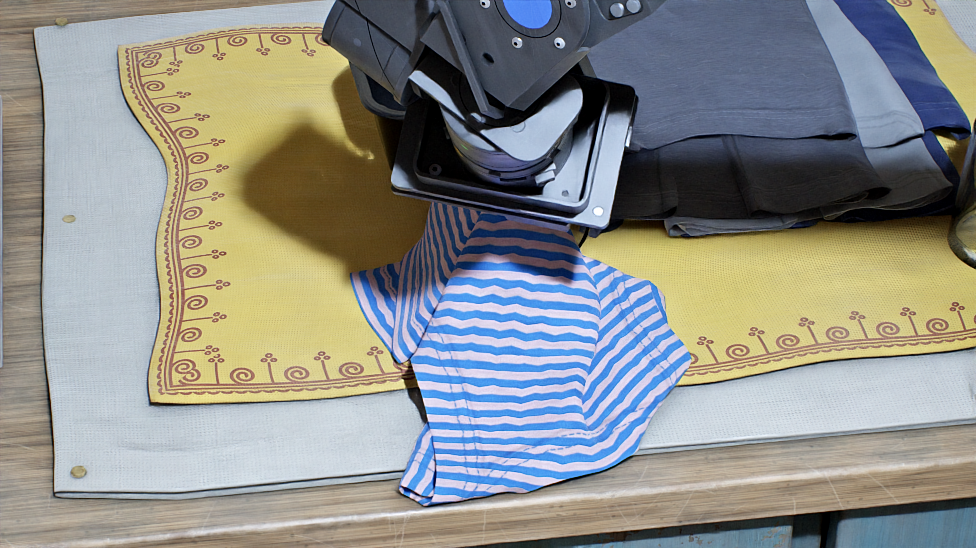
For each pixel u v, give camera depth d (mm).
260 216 1407
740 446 1274
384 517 1230
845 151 1438
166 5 1610
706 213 1394
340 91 1510
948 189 1416
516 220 1213
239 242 1387
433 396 1261
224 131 1474
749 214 1388
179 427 1266
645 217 1384
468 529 1243
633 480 1252
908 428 1285
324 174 1441
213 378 1289
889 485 1271
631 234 1399
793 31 1517
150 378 1287
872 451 1273
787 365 1307
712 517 1265
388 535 1237
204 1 1615
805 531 1324
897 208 1409
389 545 1241
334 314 1337
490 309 1266
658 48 1506
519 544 1273
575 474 1246
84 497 1233
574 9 1009
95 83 1522
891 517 1303
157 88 1508
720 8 1537
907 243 1396
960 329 1333
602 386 1281
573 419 1248
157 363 1296
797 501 1267
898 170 1430
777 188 1408
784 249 1390
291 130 1475
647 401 1271
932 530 1314
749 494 1259
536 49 1031
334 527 1228
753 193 1396
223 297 1346
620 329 1303
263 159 1452
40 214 1425
